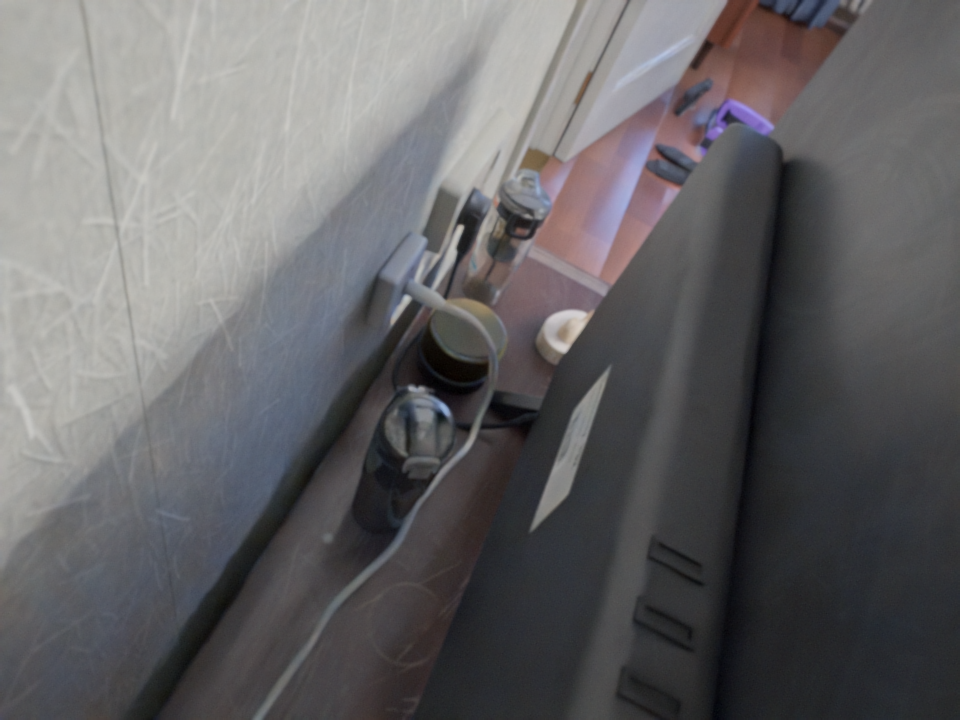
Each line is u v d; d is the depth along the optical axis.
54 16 0.118
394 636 0.514
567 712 0.188
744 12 2.492
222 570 0.512
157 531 0.317
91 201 0.153
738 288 0.310
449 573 0.556
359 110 0.288
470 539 0.580
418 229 0.572
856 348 0.225
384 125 0.333
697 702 0.191
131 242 0.176
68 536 0.229
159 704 0.544
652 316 0.336
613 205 2.016
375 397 0.633
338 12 0.222
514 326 0.741
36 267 0.146
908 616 0.148
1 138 0.121
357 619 0.513
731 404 0.264
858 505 0.183
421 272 0.722
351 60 0.253
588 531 0.254
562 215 1.911
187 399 0.268
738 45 3.033
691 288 0.305
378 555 0.547
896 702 0.140
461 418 0.649
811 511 0.203
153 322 0.209
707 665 0.199
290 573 0.518
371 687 0.489
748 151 0.391
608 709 0.183
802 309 0.281
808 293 0.283
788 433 0.240
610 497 0.249
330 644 0.497
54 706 0.303
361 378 0.696
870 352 0.216
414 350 0.679
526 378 0.703
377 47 0.271
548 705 0.202
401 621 0.522
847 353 0.229
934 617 0.142
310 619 0.503
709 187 0.369
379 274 0.495
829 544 0.187
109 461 0.230
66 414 0.188
